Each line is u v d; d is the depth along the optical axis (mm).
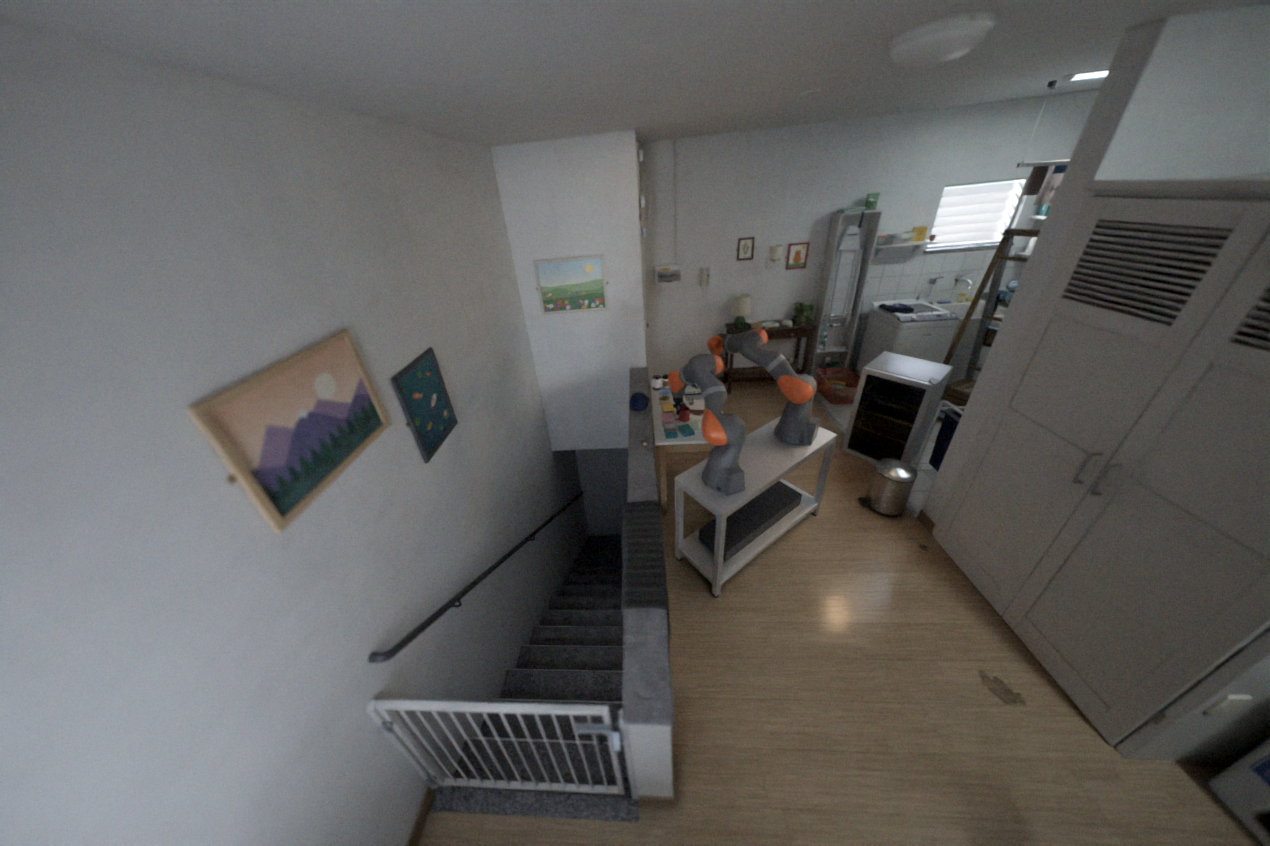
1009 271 4033
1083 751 1643
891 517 2805
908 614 2201
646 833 1554
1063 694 1818
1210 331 1292
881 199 3788
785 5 926
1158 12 1300
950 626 2125
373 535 1441
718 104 2120
